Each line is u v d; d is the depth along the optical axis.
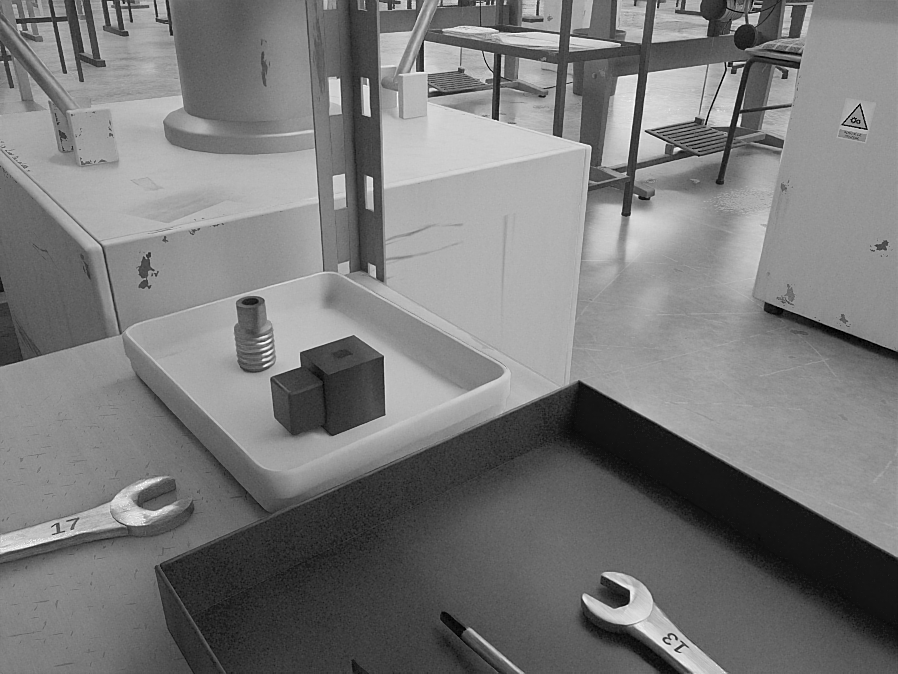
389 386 0.488
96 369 0.510
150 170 0.785
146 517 0.372
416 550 0.362
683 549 0.364
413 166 0.810
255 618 0.325
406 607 0.331
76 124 0.775
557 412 0.433
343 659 0.307
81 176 0.763
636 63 2.720
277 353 0.524
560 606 0.333
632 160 2.335
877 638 0.319
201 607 0.326
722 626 0.324
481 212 0.831
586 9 4.626
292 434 0.427
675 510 0.389
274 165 0.807
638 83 2.242
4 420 0.456
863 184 1.543
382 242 0.629
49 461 0.422
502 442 0.413
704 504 0.387
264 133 0.842
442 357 0.506
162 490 0.396
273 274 0.701
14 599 0.335
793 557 0.354
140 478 0.410
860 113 1.510
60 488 0.401
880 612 0.326
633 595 0.328
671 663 0.300
